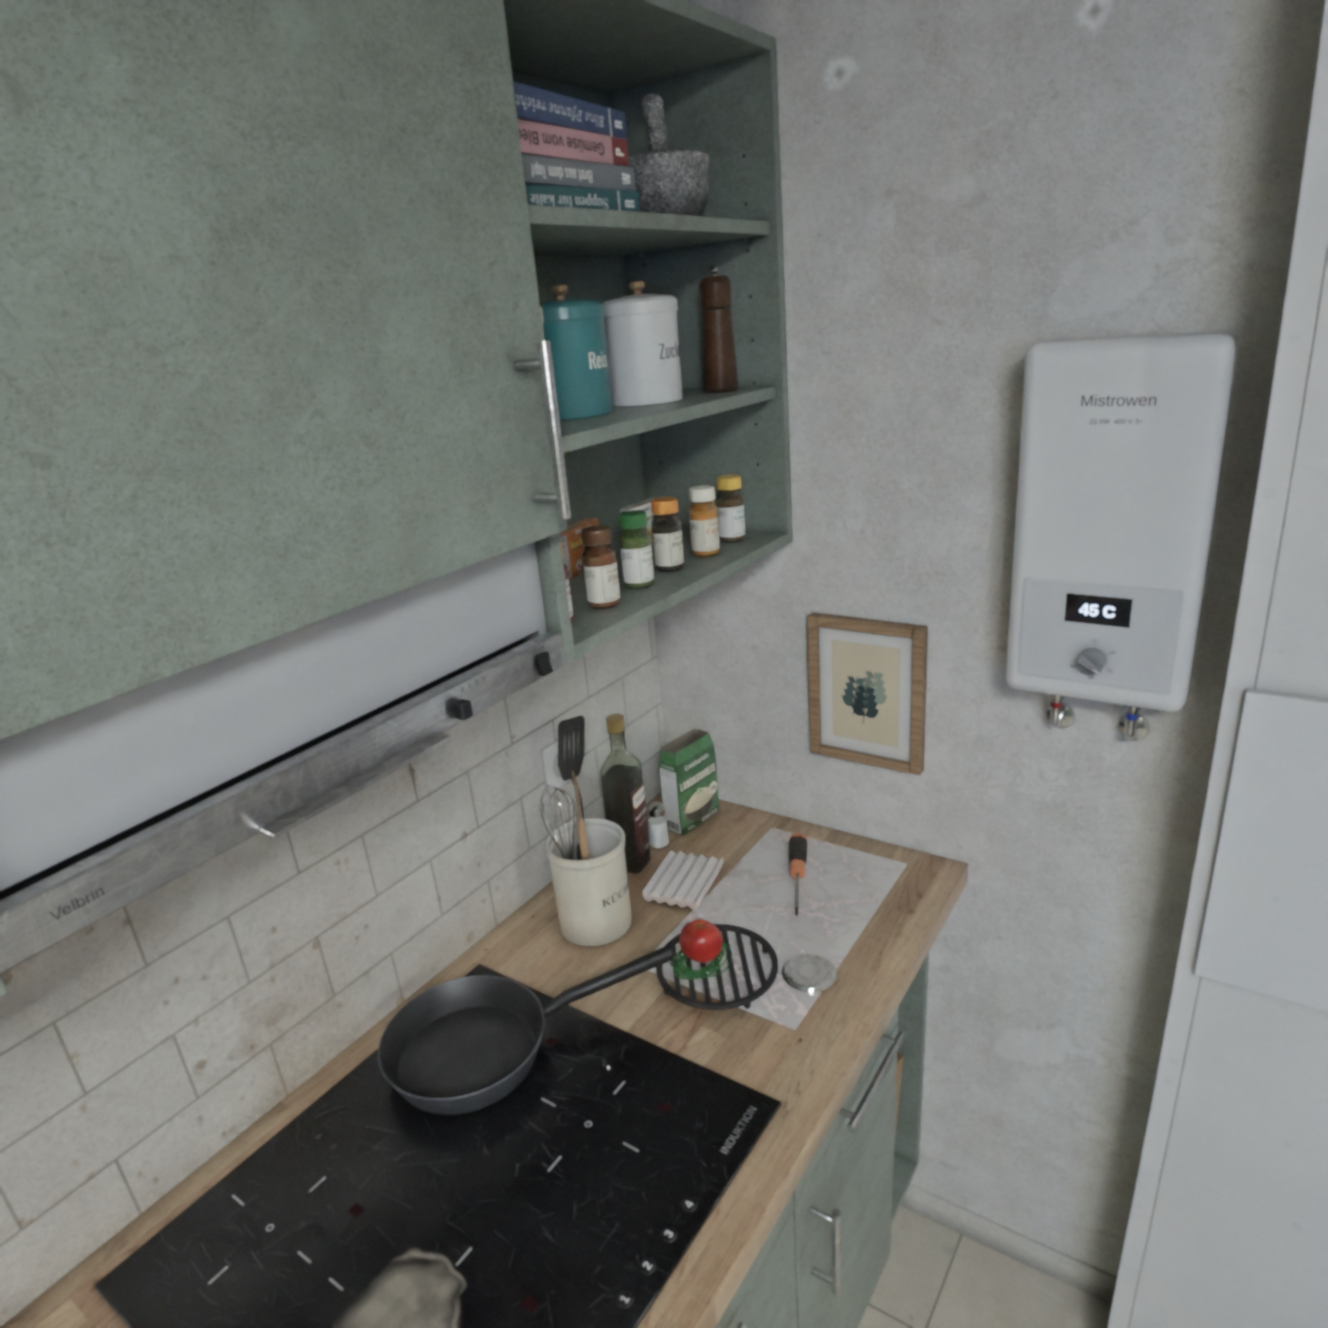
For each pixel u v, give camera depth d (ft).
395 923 4.144
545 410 2.920
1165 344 3.278
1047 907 4.733
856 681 4.862
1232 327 3.396
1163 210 3.389
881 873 4.881
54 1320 2.910
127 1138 3.193
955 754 4.728
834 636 4.840
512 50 3.598
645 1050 3.818
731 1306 3.302
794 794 5.444
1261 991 3.668
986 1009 5.191
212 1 1.866
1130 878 4.413
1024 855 4.704
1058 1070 5.053
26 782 1.942
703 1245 2.998
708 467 4.885
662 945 4.481
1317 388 2.903
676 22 3.440
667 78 4.239
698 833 5.431
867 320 4.189
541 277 4.236
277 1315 2.863
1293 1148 3.865
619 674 5.354
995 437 4.048
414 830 4.162
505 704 4.558
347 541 2.360
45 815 1.984
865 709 4.893
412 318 2.428
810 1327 4.195
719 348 4.309
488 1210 3.167
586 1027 3.974
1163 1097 4.148
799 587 4.914
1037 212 3.635
